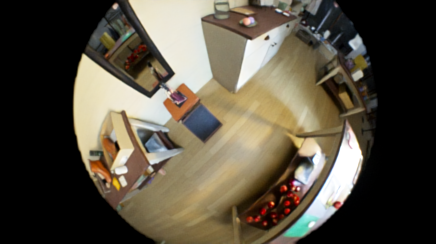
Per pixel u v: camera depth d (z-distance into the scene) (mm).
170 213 724
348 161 266
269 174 971
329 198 195
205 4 431
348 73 611
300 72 1450
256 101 1264
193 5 387
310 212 197
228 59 743
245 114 1212
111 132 400
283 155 1041
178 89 855
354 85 583
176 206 791
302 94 1307
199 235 583
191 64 858
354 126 1065
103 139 309
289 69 1456
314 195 263
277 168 991
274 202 653
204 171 997
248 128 1159
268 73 1408
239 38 483
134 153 379
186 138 1118
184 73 873
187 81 999
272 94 1297
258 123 1176
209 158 1050
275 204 638
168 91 558
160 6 257
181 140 1109
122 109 484
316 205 209
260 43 613
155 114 896
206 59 974
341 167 267
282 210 594
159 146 860
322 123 1150
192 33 589
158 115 951
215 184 945
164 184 901
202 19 514
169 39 488
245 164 1026
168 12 324
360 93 520
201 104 937
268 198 680
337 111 1210
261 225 532
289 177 745
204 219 738
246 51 553
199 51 805
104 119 344
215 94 1293
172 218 687
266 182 937
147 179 743
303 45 1778
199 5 413
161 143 872
